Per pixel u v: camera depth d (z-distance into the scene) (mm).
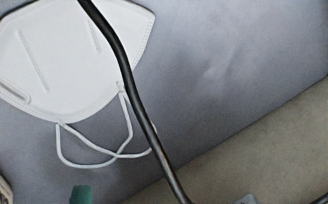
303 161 421
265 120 463
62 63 368
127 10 359
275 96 447
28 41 351
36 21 344
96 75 382
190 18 379
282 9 392
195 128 449
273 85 439
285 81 439
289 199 408
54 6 342
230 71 418
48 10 343
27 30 345
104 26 277
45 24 346
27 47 354
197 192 458
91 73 380
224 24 389
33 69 366
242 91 435
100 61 375
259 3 384
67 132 419
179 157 466
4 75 363
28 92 377
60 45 359
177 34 385
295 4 392
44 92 381
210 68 412
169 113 431
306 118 442
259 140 455
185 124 443
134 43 373
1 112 391
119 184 471
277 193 417
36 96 381
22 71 364
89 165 446
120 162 453
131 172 464
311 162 416
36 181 445
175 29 382
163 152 290
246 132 467
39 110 393
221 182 451
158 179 478
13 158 423
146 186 480
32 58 361
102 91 392
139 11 362
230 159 459
